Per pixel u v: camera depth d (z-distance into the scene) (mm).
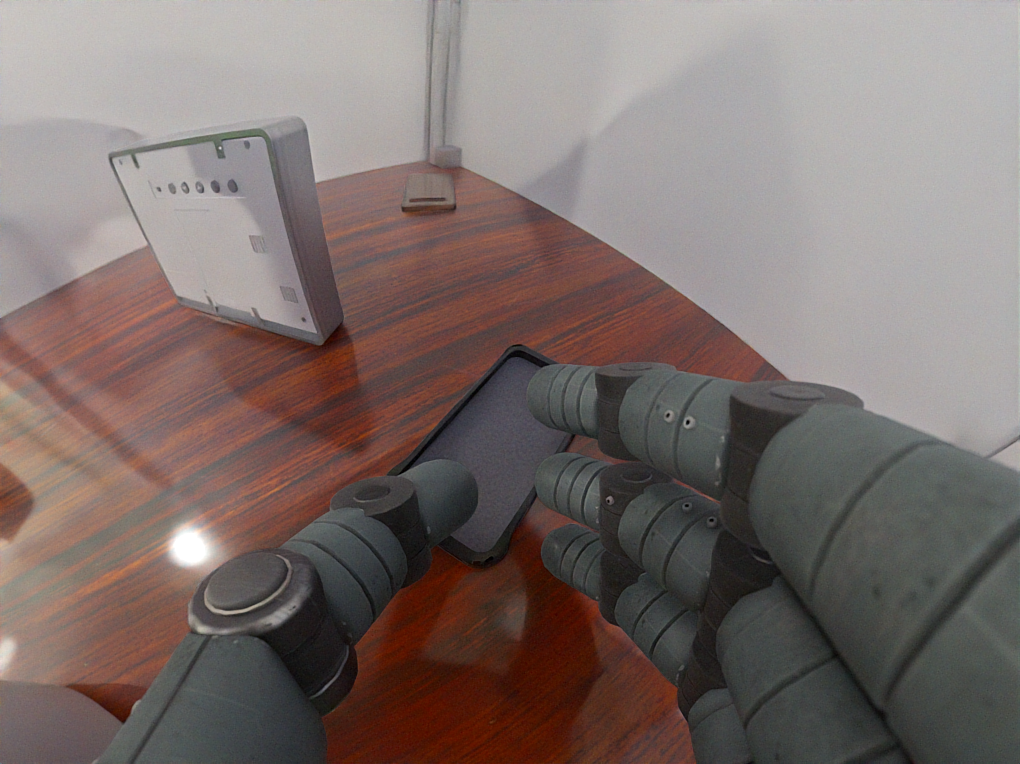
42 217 213
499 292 322
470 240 382
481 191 491
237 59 276
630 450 97
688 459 73
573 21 278
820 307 250
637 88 280
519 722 123
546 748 116
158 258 222
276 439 199
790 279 263
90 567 115
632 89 284
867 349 225
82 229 261
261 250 192
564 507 130
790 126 197
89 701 70
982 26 67
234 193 162
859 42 123
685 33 211
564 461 138
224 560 145
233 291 231
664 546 86
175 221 185
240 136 131
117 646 97
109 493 145
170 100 254
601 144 351
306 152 161
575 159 390
